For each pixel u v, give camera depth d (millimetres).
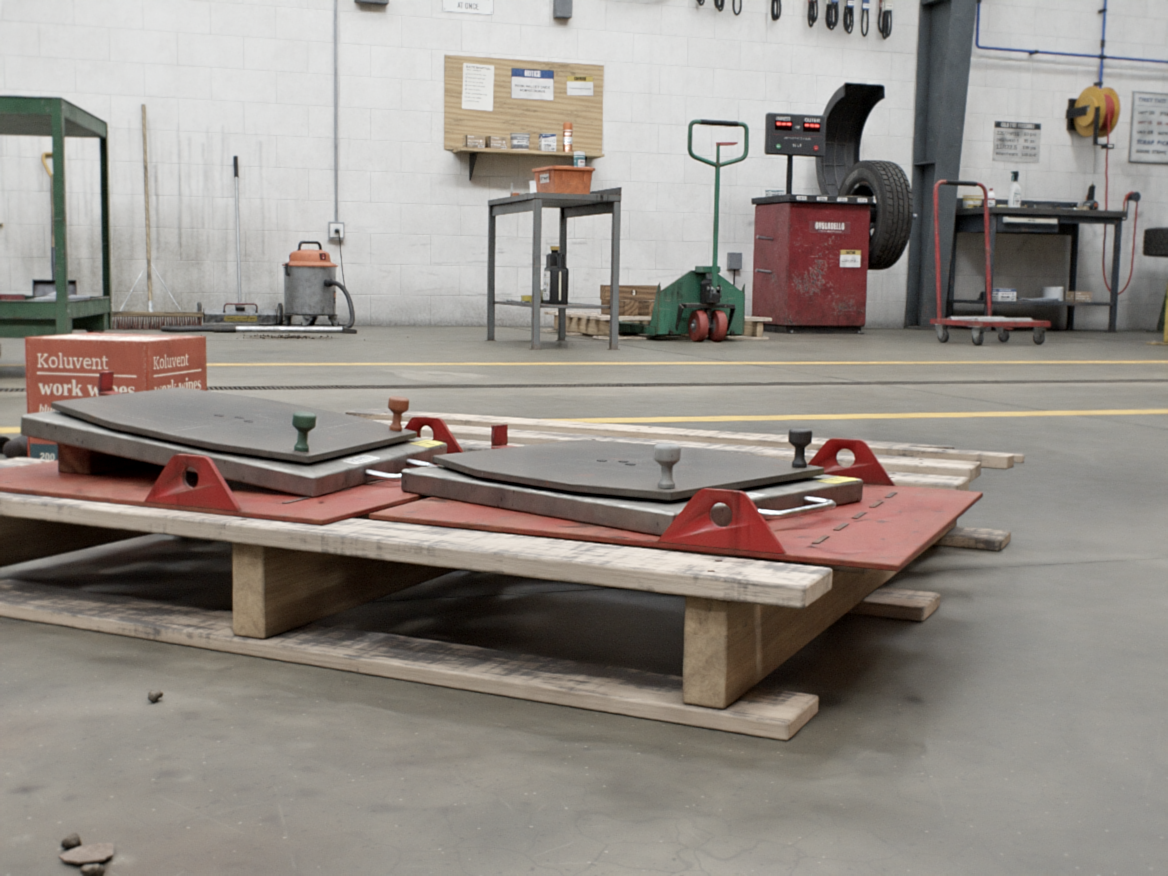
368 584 1527
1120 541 2065
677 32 10038
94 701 1222
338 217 9450
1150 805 1022
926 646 1454
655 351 6969
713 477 1413
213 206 9193
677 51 10054
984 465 1990
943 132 10358
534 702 1241
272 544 1333
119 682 1279
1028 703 1264
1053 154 11113
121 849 913
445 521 1349
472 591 1668
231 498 1386
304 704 1224
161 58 8992
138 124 8994
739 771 1077
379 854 912
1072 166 11180
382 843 930
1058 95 11066
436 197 9639
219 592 1639
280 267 9370
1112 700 1278
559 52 9789
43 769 1055
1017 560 1911
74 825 951
